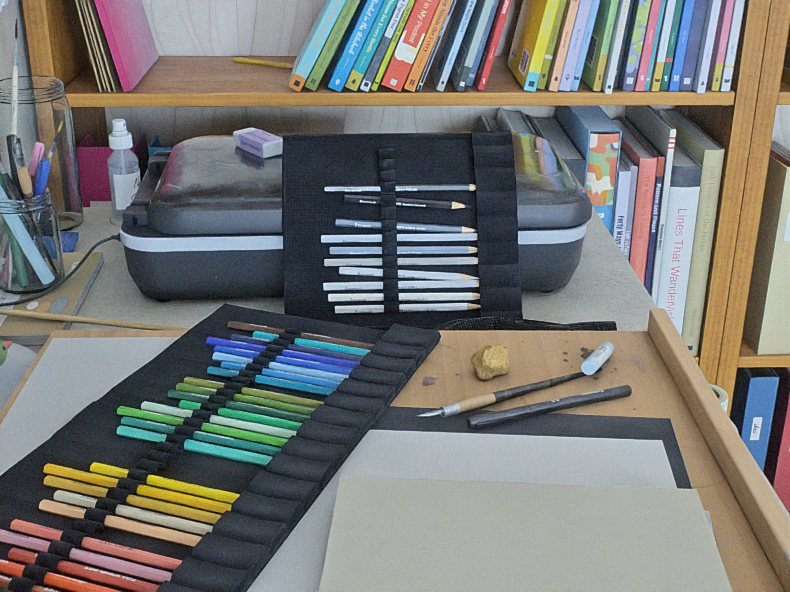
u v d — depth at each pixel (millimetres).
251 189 1076
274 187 1081
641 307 1090
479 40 1477
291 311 1034
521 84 1530
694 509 658
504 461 743
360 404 792
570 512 655
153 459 728
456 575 599
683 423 799
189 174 1123
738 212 1590
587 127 1559
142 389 832
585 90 1522
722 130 1576
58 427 788
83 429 777
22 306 1053
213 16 1729
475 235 1050
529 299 1107
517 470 733
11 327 1009
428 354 897
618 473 730
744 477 693
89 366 877
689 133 1652
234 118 1798
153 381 846
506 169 1057
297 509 671
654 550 621
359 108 1799
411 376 860
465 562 610
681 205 1586
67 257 1173
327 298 1040
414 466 736
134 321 1052
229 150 1200
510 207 1049
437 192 1056
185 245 1049
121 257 1208
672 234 1605
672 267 1626
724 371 1698
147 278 1068
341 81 1495
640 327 1047
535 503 663
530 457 748
